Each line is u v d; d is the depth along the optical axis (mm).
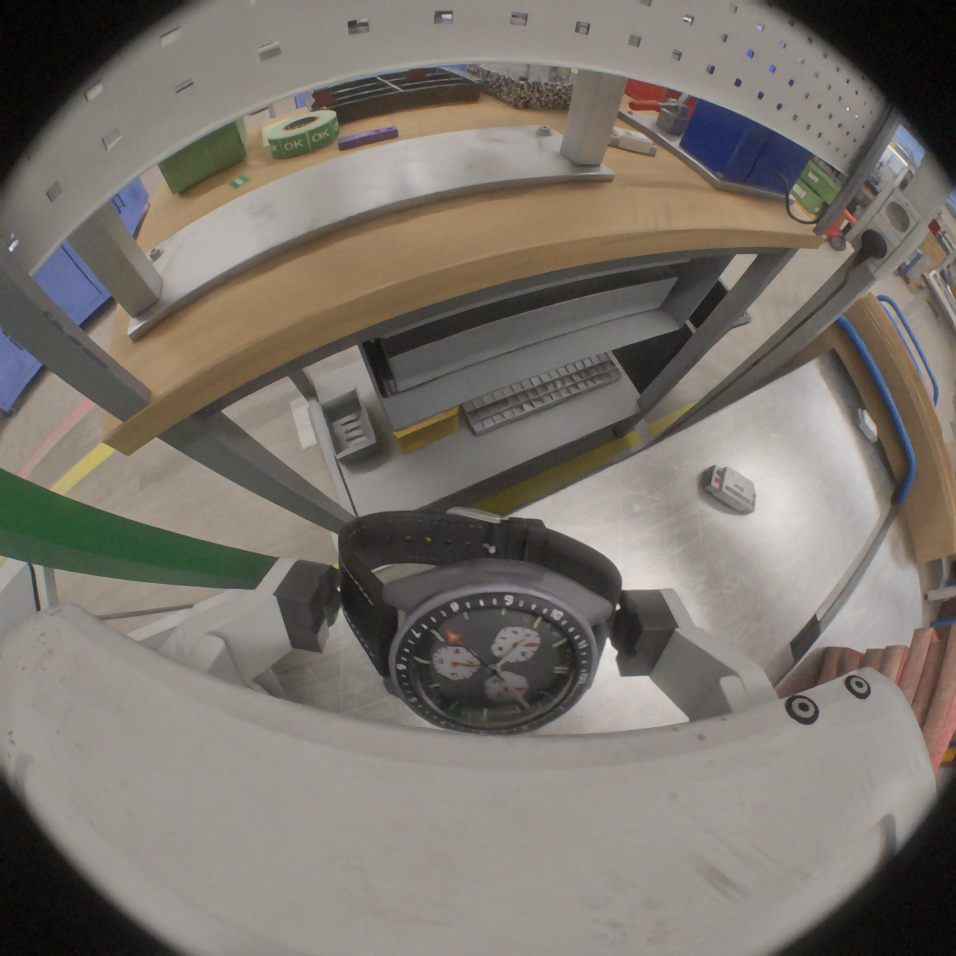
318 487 1081
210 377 196
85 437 1071
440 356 437
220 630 63
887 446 394
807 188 1628
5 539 68
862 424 368
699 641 70
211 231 212
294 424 1131
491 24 76
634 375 1119
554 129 291
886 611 299
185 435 253
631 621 83
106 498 1012
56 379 1147
